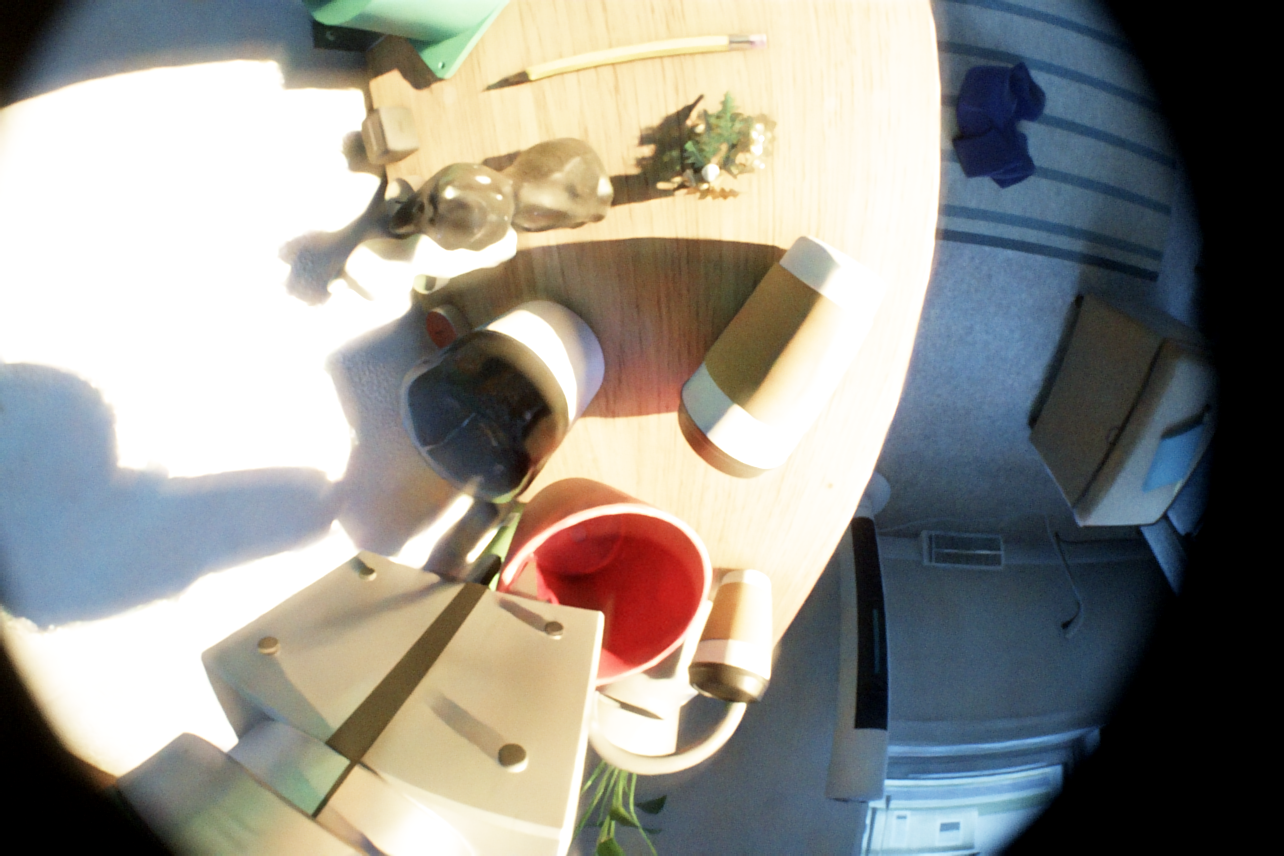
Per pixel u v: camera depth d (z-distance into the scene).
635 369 0.229
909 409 0.817
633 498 0.168
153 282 0.121
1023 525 0.709
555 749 0.052
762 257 0.163
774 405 0.134
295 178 0.191
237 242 0.164
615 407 0.251
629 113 0.156
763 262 0.164
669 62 0.135
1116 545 0.436
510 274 0.236
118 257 0.099
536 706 0.064
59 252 0.067
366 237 0.253
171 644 0.109
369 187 0.246
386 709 0.052
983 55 0.346
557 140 0.154
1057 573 0.558
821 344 0.121
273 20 0.135
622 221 0.186
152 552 0.115
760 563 0.264
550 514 0.158
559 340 0.197
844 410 0.177
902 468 0.897
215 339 0.160
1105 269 0.349
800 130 0.127
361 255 0.134
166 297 0.129
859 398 0.170
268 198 0.177
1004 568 0.706
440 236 0.111
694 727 0.681
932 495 0.874
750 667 0.192
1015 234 0.485
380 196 0.257
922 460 0.852
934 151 0.101
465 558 0.388
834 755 0.405
